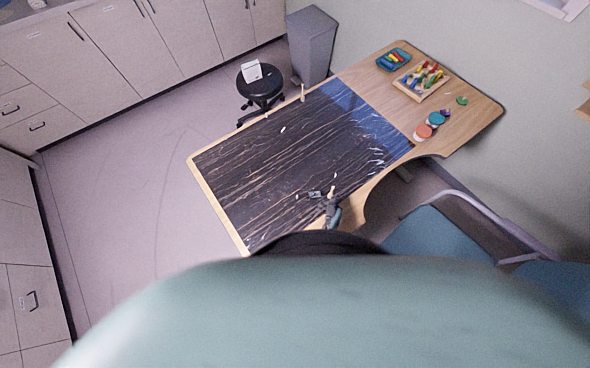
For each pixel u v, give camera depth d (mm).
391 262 78
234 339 63
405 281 71
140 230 1690
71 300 1497
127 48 1749
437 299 67
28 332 1156
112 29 1616
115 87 1896
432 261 79
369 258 82
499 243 1617
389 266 76
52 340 1231
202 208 1757
